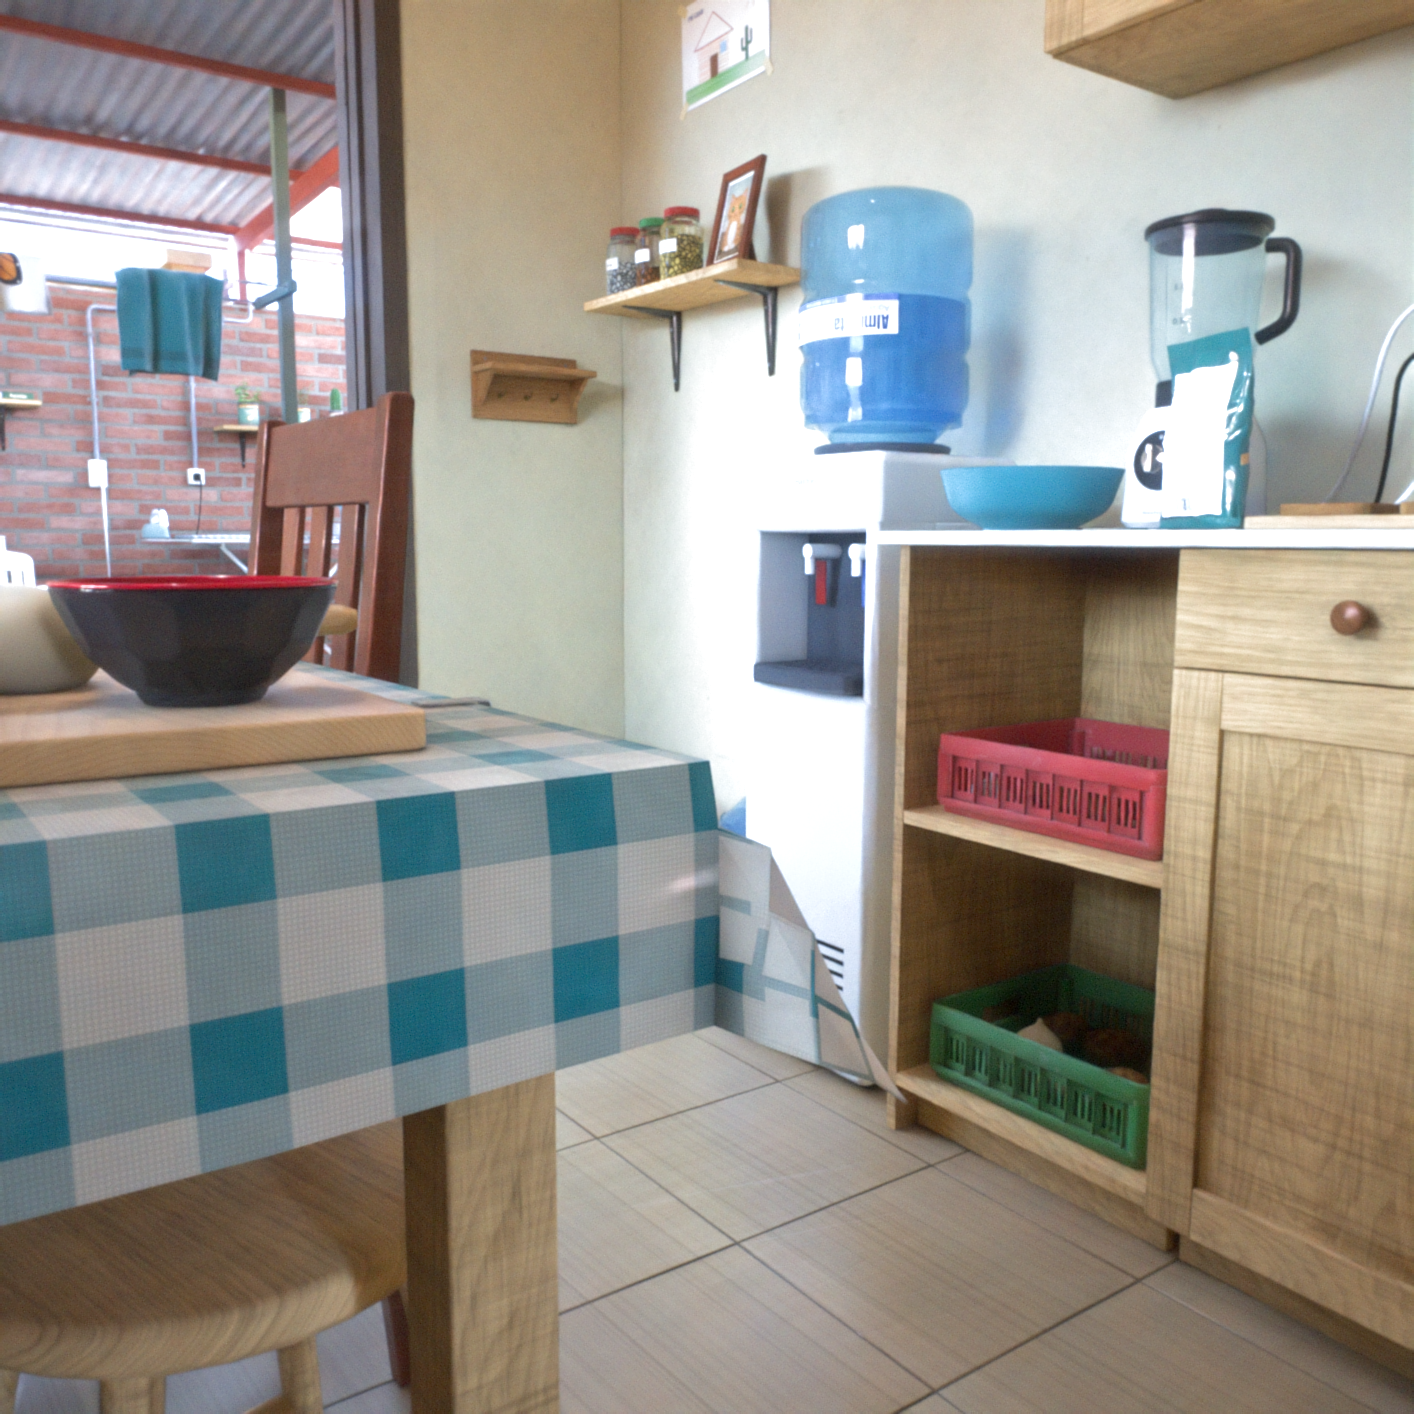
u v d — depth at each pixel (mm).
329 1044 459
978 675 1829
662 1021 549
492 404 2786
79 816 437
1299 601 1259
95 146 5153
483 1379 581
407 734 572
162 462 6260
